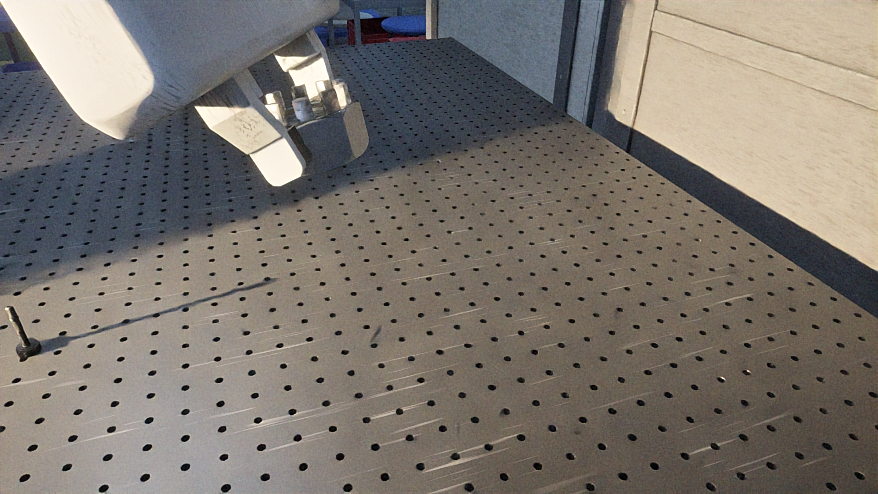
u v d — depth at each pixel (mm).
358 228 666
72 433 425
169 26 183
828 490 389
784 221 727
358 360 489
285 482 392
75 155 827
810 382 471
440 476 397
